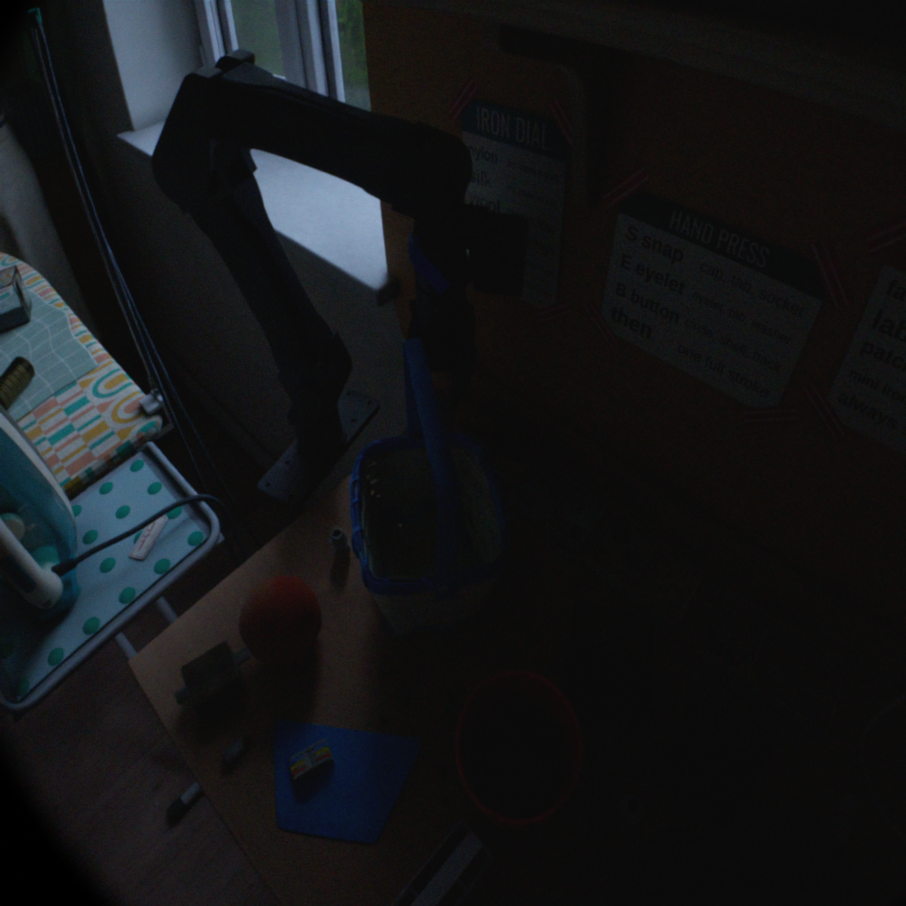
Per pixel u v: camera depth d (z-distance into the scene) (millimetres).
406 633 550
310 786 464
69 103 1670
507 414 787
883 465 473
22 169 1322
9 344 853
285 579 528
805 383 491
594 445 710
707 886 187
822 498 532
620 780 483
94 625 544
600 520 682
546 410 751
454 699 530
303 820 444
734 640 577
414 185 481
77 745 1195
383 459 620
